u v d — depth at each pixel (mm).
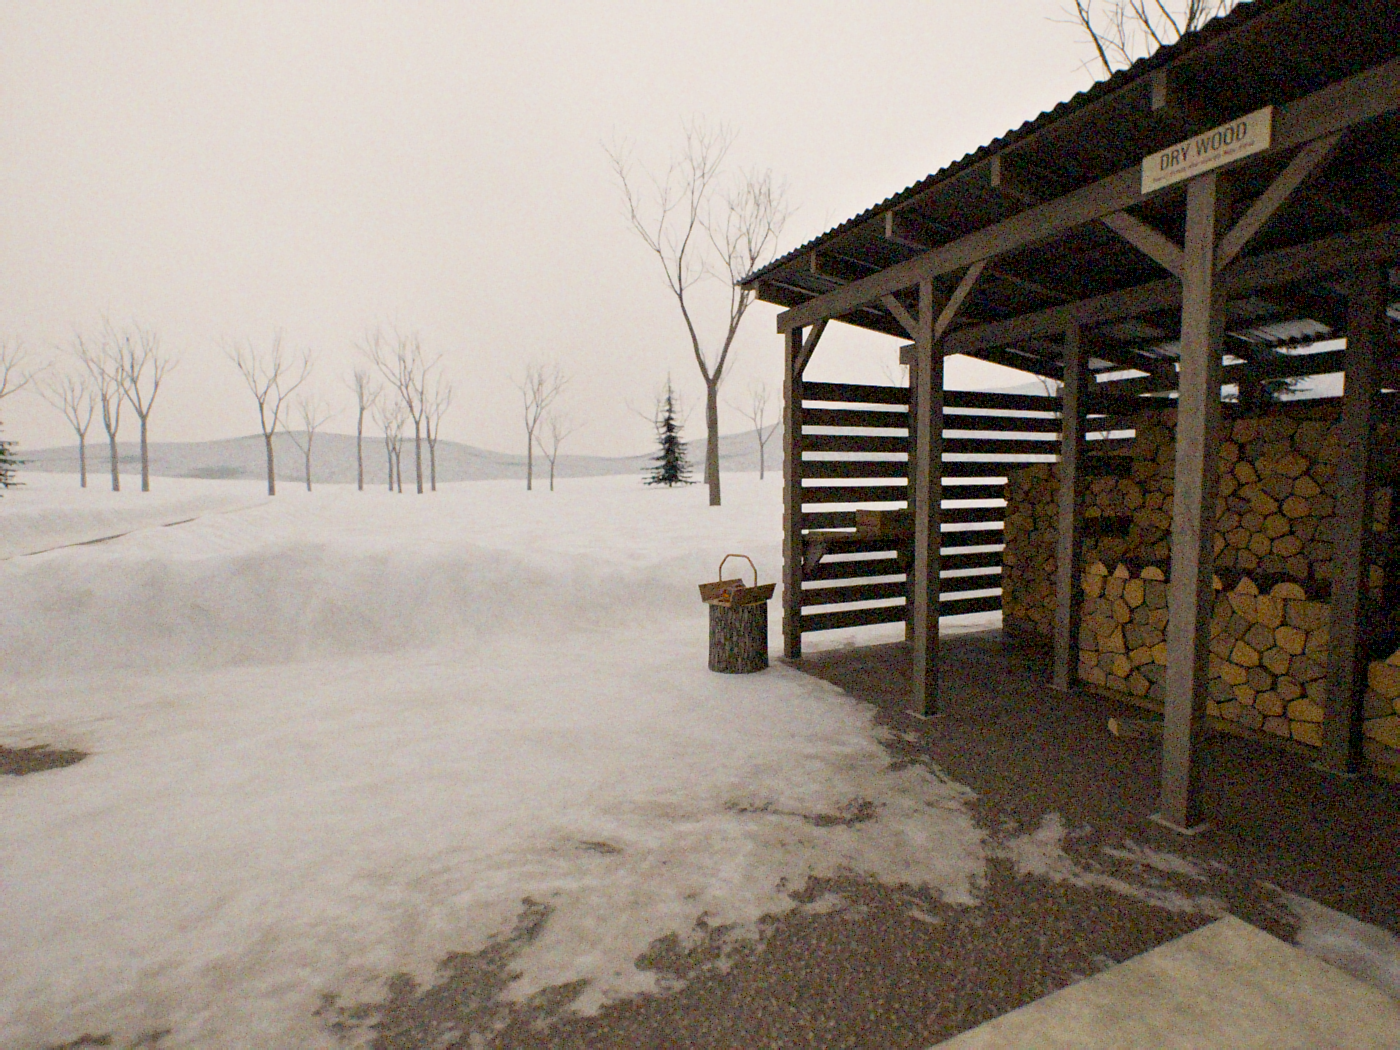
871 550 5447
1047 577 5501
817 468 5192
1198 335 2505
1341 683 3080
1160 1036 1651
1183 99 2377
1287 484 3651
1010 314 4877
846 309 4383
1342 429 3045
